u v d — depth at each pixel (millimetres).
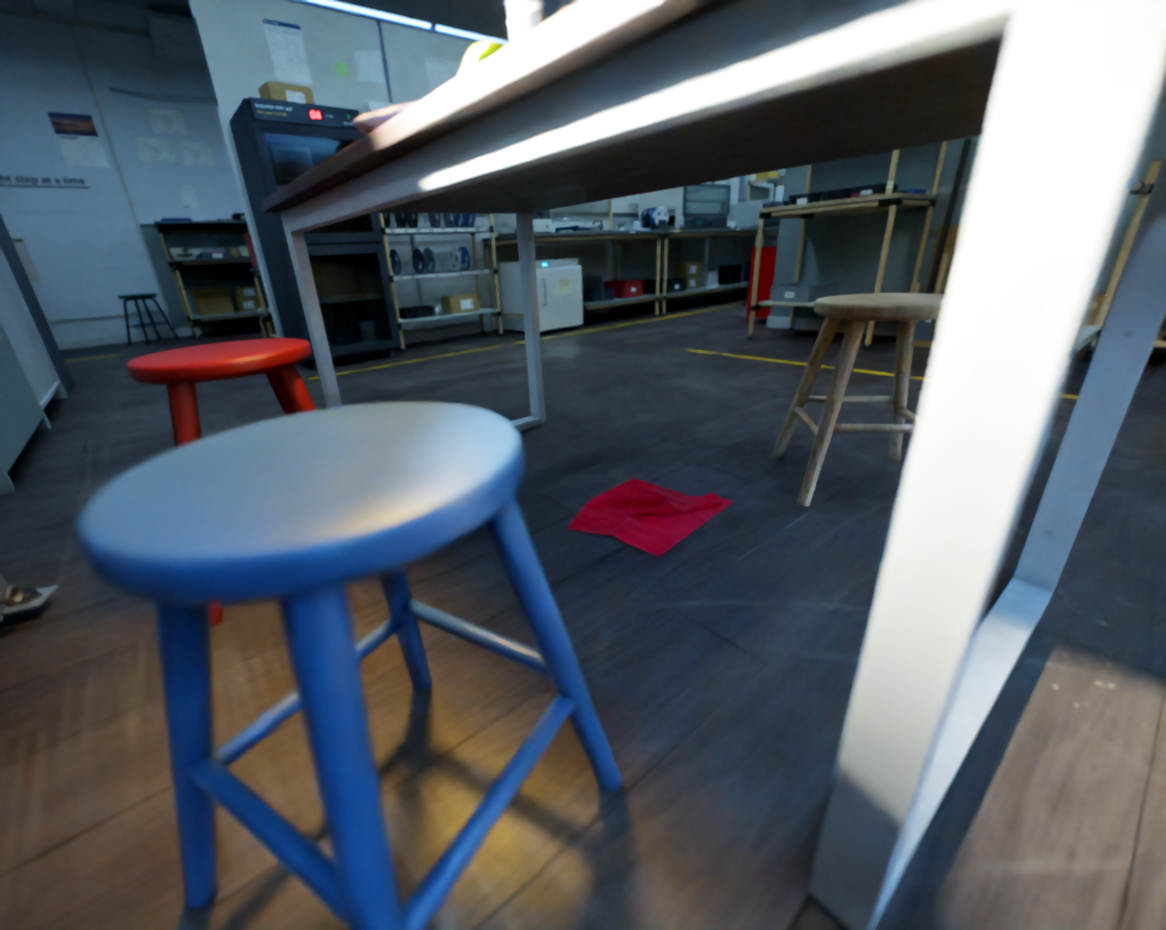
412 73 3514
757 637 796
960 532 291
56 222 4654
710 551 1029
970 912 459
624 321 4566
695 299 6061
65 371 3003
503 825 552
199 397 2611
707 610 862
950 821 531
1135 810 531
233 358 828
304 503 300
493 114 507
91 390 2939
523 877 505
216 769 423
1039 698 665
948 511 292
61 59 4408
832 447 1511
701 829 537
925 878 485
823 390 2095
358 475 338
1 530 1295
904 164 2887
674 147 735
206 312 5166
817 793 566
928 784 540
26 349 2335
